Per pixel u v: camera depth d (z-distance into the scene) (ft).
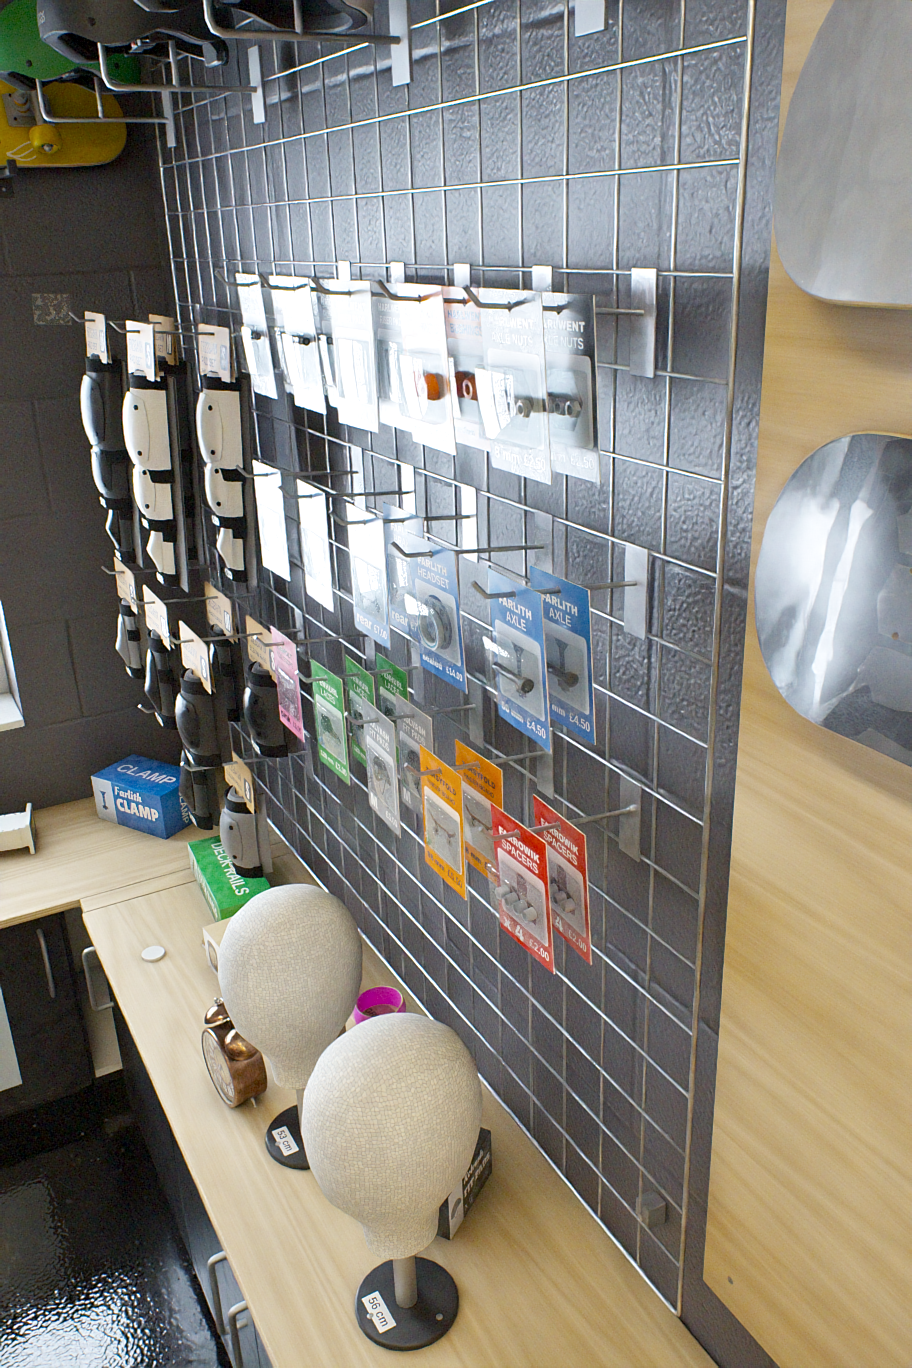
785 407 2.691
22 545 7.466
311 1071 4.825
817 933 2.982
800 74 2.398
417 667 4.748
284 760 7.208
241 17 5.284
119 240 7.159
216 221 6.194
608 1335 4.123
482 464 4.160
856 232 2.142
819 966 3.002
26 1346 5.981
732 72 2.700
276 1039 4.593
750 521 2.969
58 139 6.362
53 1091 7.392
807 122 2.346
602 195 3.226
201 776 6.945
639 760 3.660
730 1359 3.939
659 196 3.016
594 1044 4.336
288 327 4.152
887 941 2.763
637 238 3.131
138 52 4.898
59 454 7.395
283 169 5.222
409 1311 4.212
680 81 2.725
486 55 3.589
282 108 5.086
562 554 3.808
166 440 5.459
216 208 5.820
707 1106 3.733
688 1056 3.771
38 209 6.888
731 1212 3.625
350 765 6.124
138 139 7.028
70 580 7.687
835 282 2.203
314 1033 4.629
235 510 5.778
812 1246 3.286
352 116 4.496
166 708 6.503
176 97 6.352
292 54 4.872
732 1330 3.888
